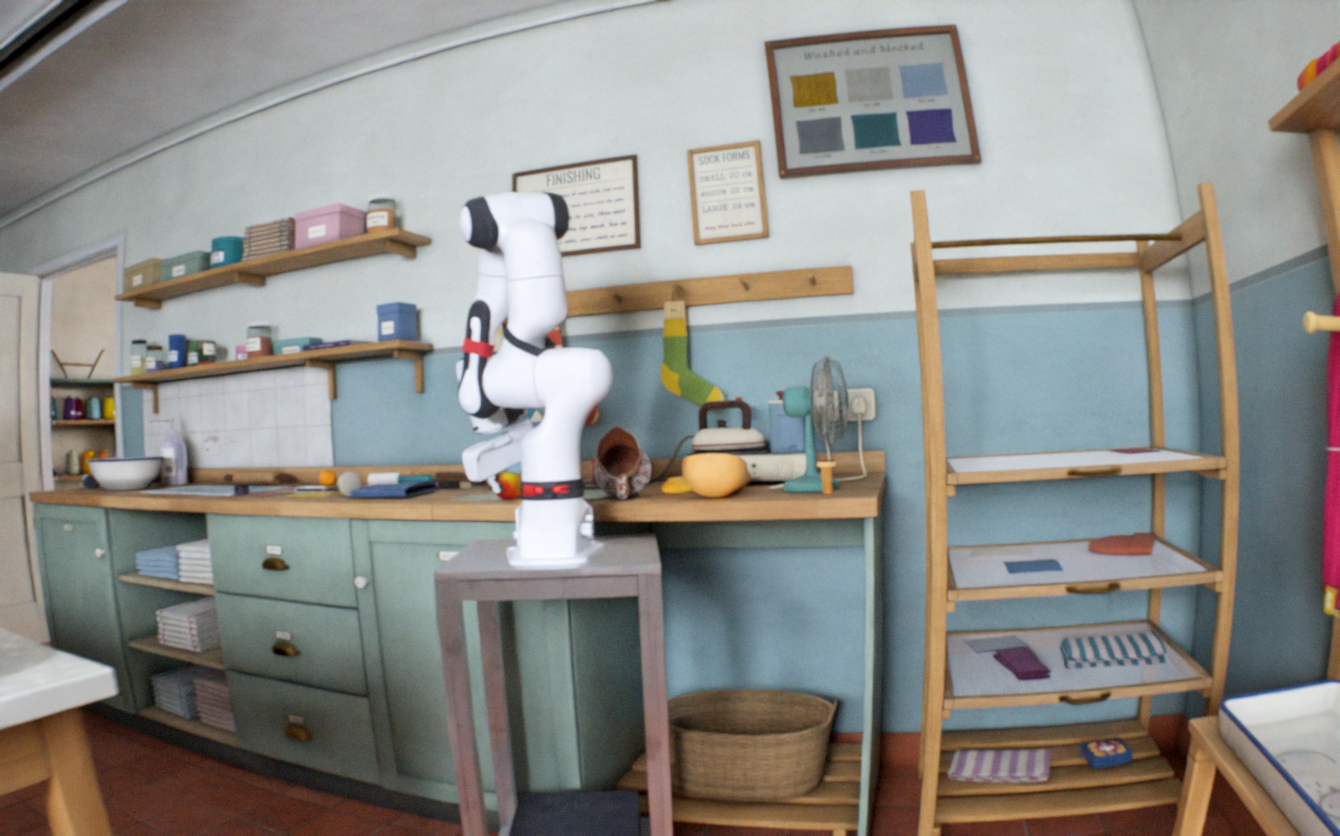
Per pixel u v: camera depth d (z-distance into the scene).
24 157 2.954
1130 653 1.562
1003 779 1.689
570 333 2.494
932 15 2.124
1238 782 0.817
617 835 1.466
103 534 2.347
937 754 1.550
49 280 3.620
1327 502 0.902
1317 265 1.127
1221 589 1.353
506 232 1.509
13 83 2.228
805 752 1.826
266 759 2.191
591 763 1.853
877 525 1.812
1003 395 2.096
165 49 2.349
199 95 2.806
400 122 2.698
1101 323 2.000
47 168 3.172
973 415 2.124
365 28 2.517
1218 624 1.356
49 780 0.676
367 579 1.961
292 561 2.046
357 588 1.973
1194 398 1.909
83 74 2.351
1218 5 1.320
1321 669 1.092
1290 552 1.297
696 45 2.357
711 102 2.346
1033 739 1.899
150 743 2.334
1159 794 1.424
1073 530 2.031
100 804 0.720
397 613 1.944
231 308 2.961
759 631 2.318
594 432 2.472
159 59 2.412
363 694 1.981
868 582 1.602
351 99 2.773
